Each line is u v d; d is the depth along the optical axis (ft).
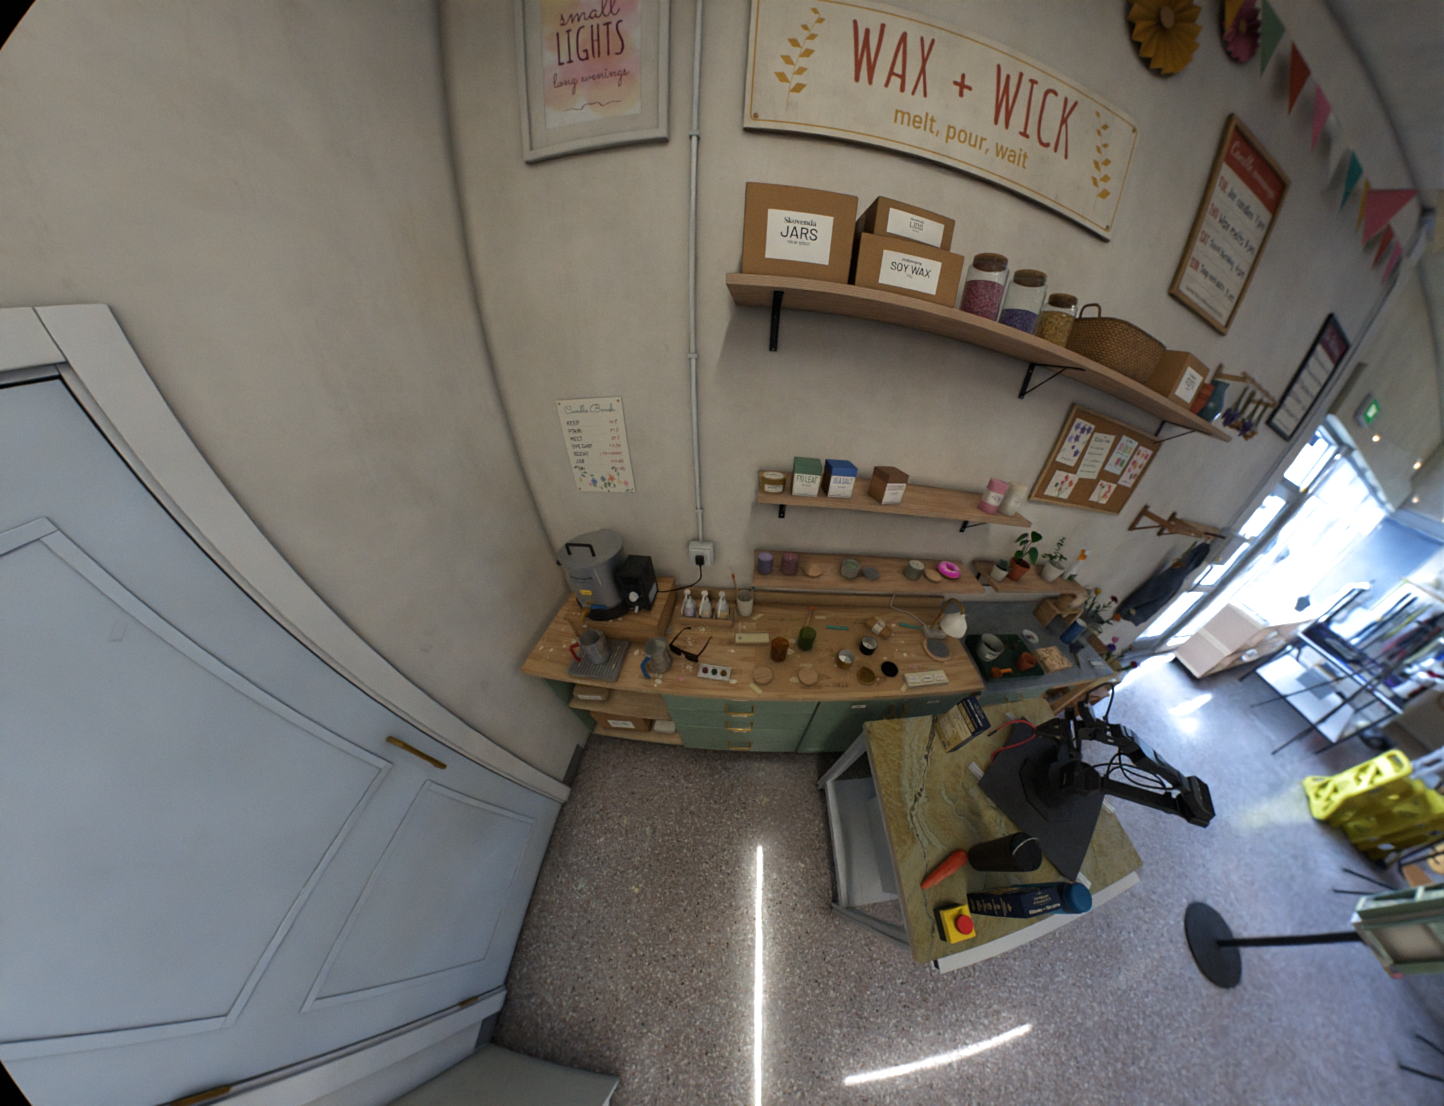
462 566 2.429
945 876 1.620
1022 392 2.653
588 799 3.984
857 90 1.166
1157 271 1.619
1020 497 2.790
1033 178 1.392
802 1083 1.360
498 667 2.898
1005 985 1.949
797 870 3.474
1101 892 1.319
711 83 1.170
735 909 2.996
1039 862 1.285
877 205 1.367
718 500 3.589
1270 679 4.647
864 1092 1.248
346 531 1.309
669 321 2.384
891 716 3.582
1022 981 1.937
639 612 3.628
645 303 2.268
